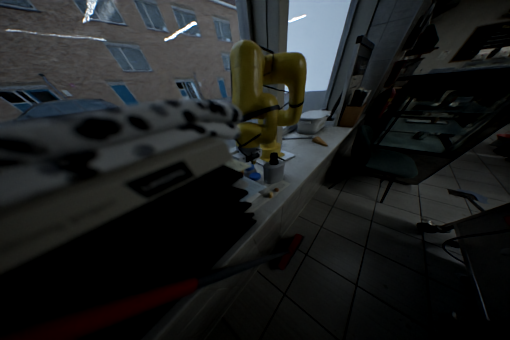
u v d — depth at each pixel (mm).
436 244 911
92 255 107
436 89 881
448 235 953
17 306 88
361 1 919
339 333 627
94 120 85
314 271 837
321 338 619
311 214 1191
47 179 78
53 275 94
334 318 667
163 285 162
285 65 332
